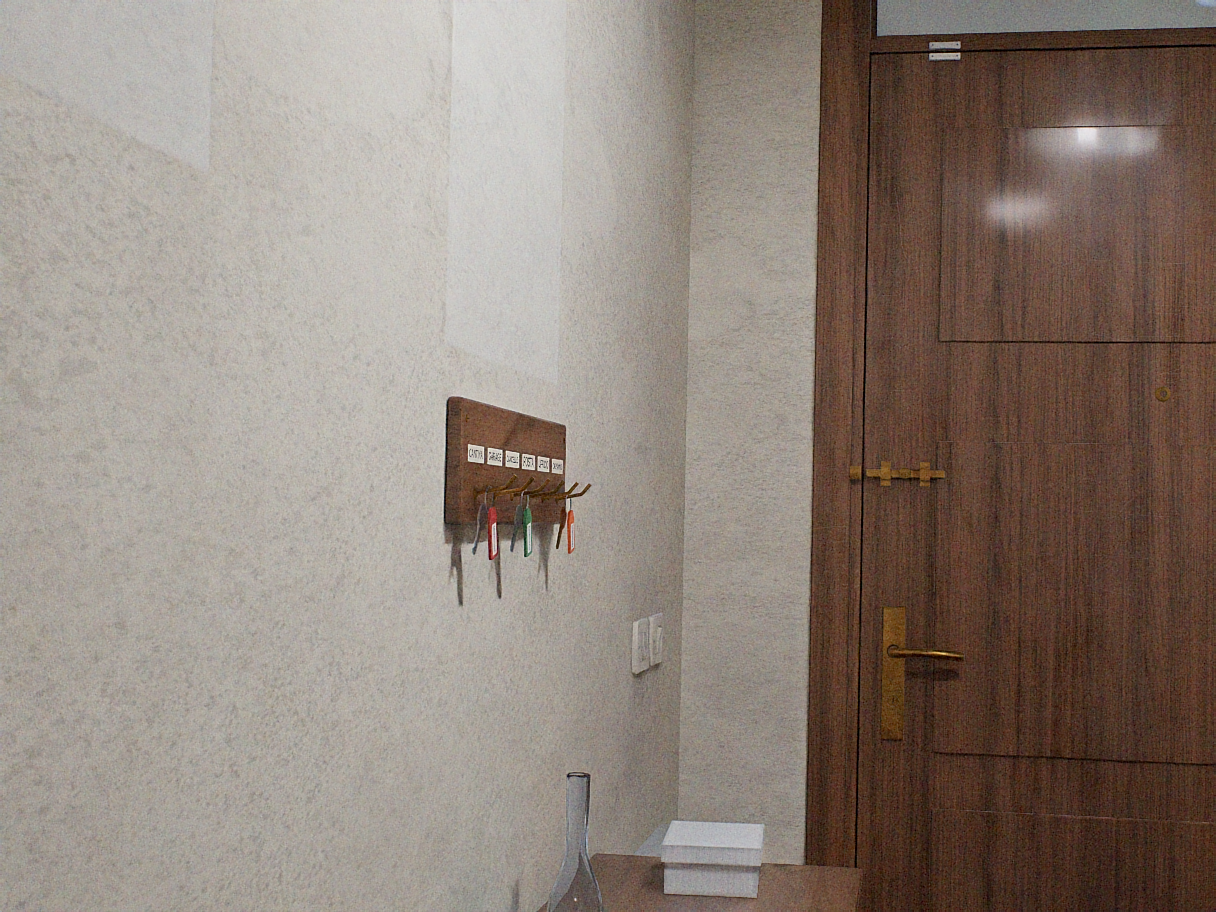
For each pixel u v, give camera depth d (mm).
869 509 3191
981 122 3179
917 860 3154
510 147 1870
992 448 3150
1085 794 3107
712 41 3271
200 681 1094
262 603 1194
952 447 3163
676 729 3192
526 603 1981
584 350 2287
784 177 3238
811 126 3233
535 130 1986
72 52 919
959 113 3187
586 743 2346
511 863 1930
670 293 3029
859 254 3208
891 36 3224
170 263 1041
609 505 2485
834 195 3209
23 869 883
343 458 1354
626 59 2561
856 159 3204
